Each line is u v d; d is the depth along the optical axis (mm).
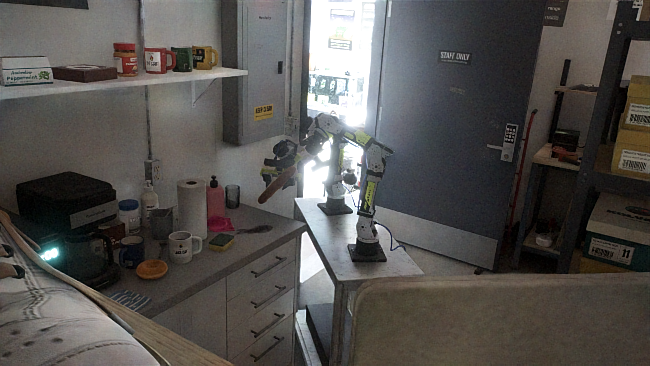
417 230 4016
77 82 1574
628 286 886
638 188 1428
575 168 3392
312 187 5386
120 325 235
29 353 174
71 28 1728
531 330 888
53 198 1442
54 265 1339
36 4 1613
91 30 1791
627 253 1527
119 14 1869
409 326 852
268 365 2268
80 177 1624
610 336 917
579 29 3731
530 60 3229
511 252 4109
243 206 2350
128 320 296
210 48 2065
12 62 1422
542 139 4065
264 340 2191
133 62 1750
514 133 3371
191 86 2240
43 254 1304
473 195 3673
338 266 1955
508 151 3426
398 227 4113
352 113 7594
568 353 917
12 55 1588
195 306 1754
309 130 1946
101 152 1934
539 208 4177
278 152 2197
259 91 2473
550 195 4140
